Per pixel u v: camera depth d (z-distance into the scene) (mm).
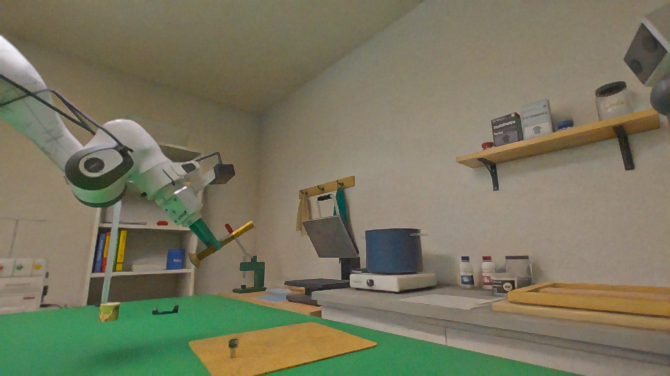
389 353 605
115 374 519
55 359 602
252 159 2953
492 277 1036
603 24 1100
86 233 2020
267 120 2961
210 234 704
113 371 533
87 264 1755
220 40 2012
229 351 621
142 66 2273
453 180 1448
